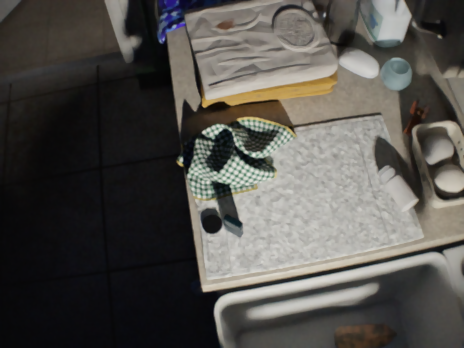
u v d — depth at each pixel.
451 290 0.959
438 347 1.034
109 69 2.339
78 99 2.265
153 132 2.164
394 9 1.095
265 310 1.102
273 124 1.061
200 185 1.021
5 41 2.473
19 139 2.178
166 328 1.775
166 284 1.853
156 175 2.067
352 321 1.231
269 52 1.105
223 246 0.970
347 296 1.128
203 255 0.967
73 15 2.528
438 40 0.518
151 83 2.288
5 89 2.319
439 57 0.525
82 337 1.763
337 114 1.105
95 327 1.780
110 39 2.429
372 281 1.059
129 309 1.811
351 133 1.076
